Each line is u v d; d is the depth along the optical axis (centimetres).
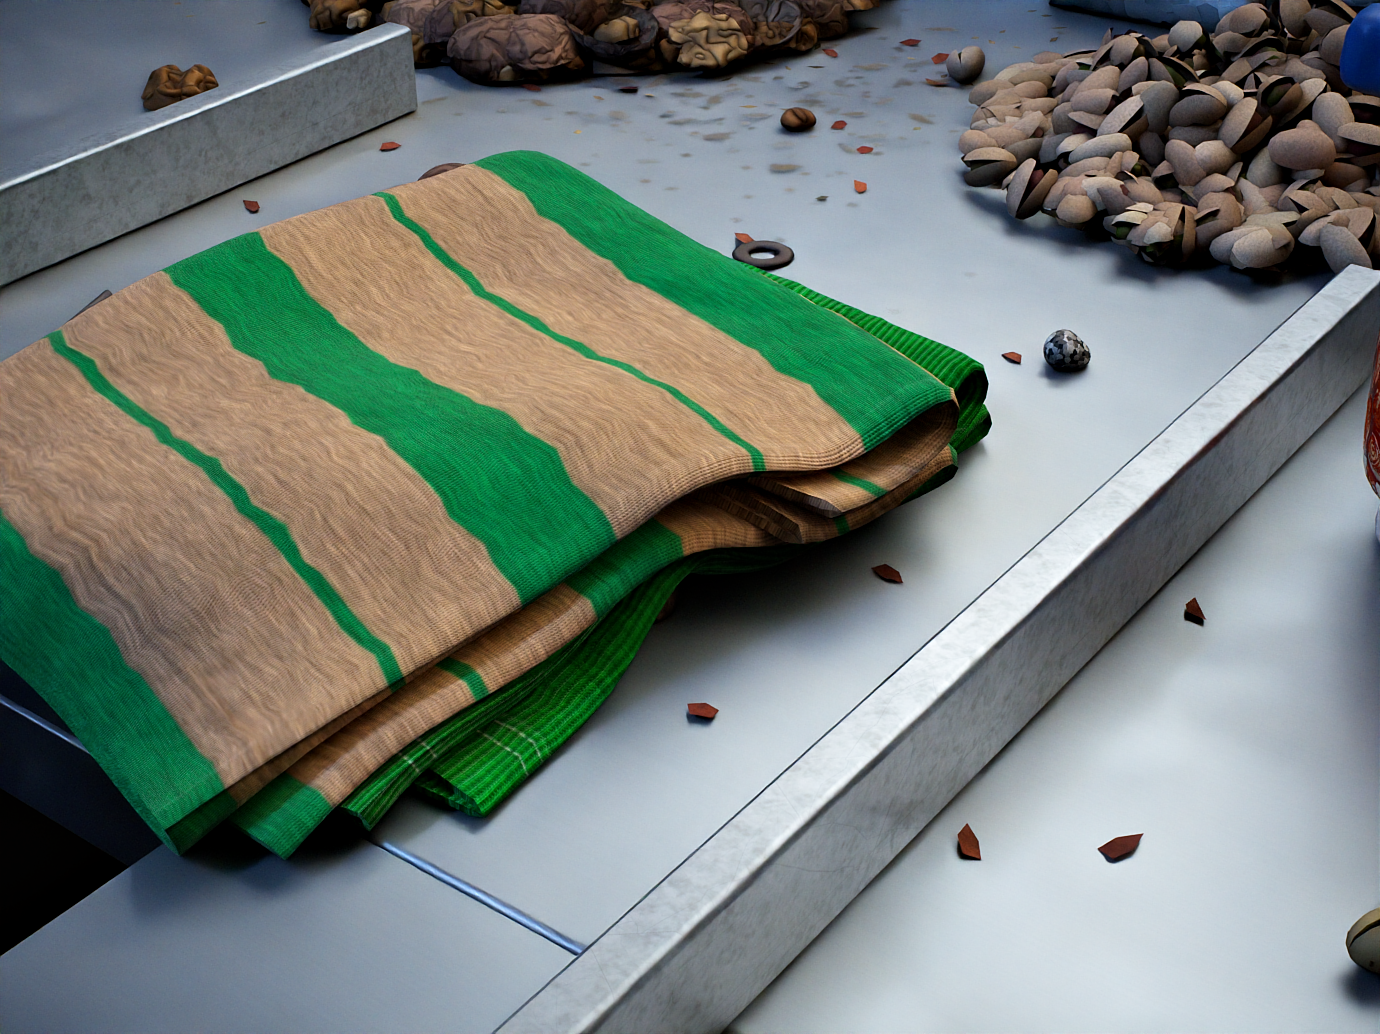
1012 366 52.7
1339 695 40.5
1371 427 43.2
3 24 78.0
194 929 35.4
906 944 34.8
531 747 38.9
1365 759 38.8
